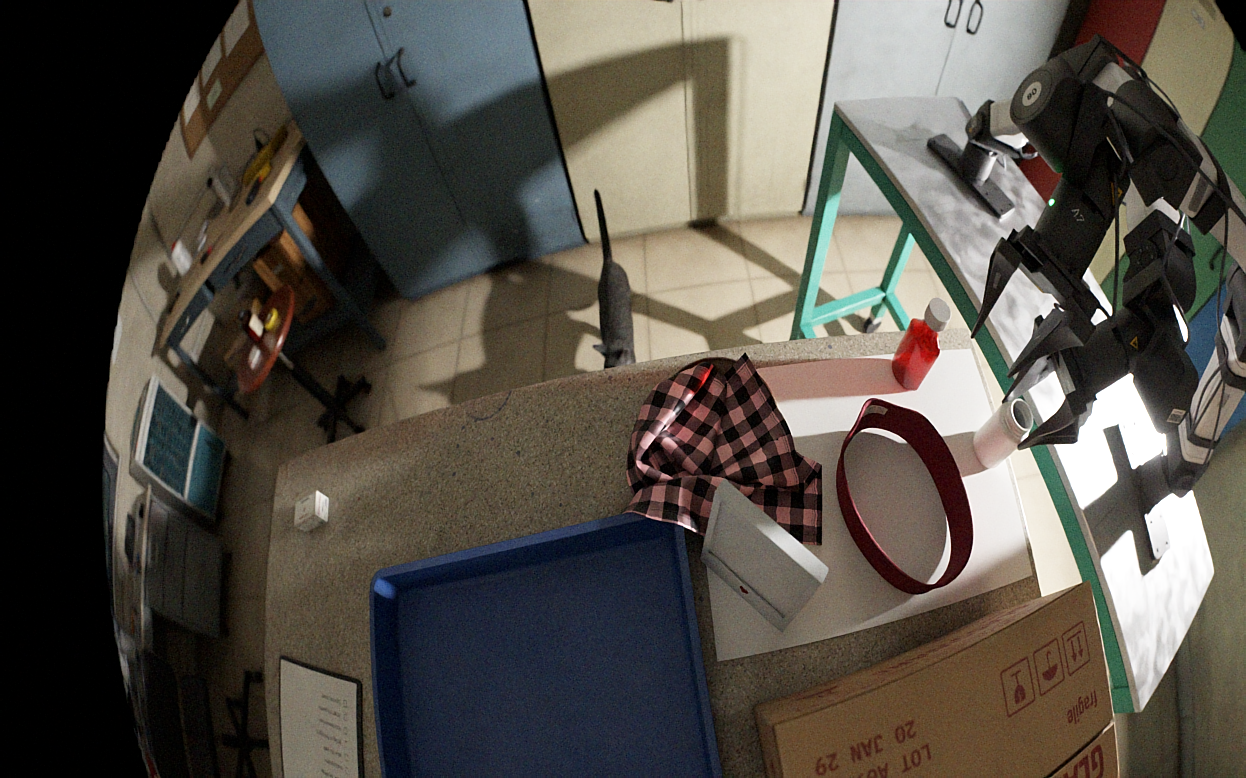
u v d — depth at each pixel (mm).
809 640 450
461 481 493
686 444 489
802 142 1373
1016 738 256
